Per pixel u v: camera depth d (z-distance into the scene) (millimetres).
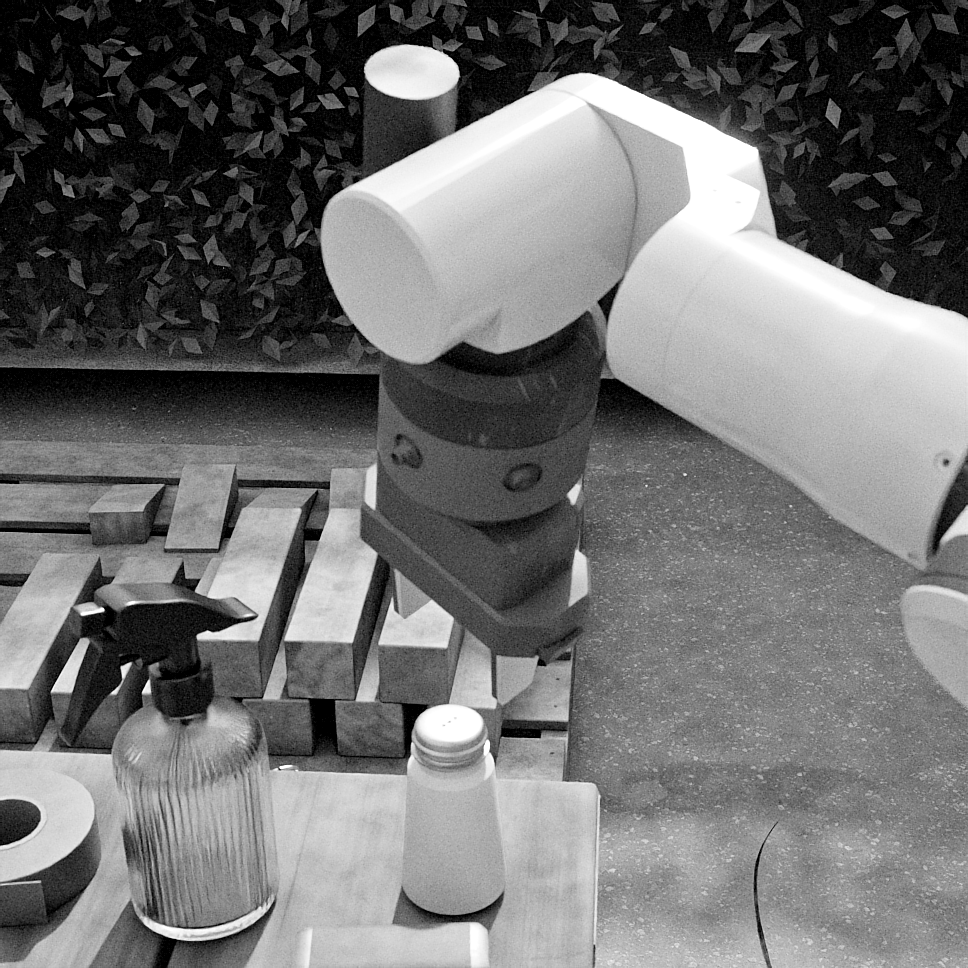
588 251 581
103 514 2616
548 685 2259
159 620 780
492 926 857
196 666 809
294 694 2080
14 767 987
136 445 2975
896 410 461
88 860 888
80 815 896
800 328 486
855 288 495
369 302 567
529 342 587
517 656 698
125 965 835
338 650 2044
